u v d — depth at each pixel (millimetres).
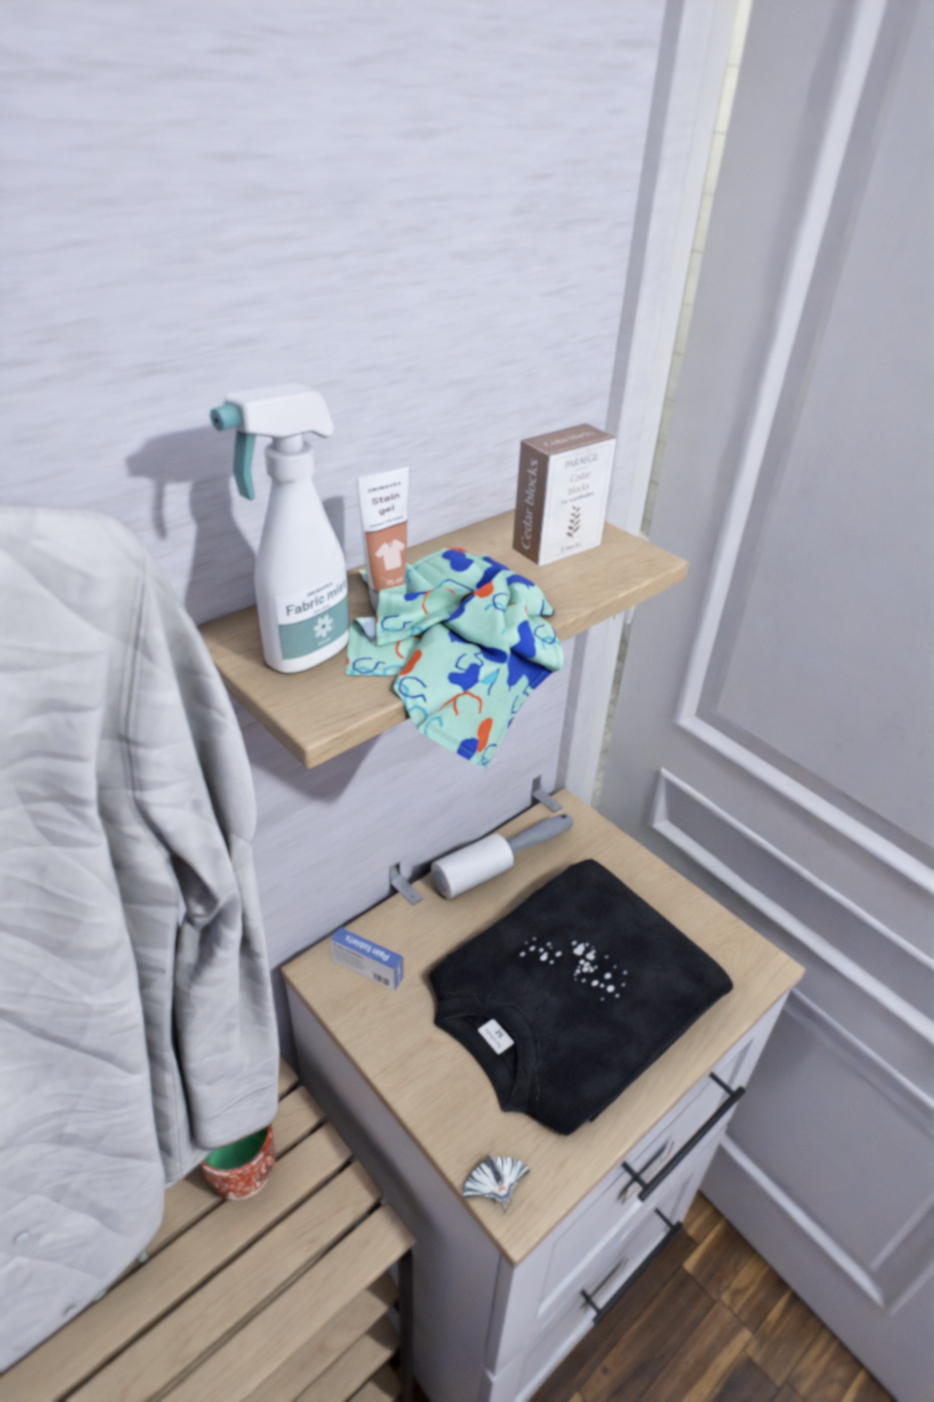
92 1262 740
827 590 988
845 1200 1373
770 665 1090
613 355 950
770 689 1104
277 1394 1050
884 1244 1340
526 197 770
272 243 640
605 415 992
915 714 961
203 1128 761
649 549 899
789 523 993
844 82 781
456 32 654
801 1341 1526
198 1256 968
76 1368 888
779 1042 1352
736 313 944
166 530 698
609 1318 1539
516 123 727
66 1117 646
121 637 468
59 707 459
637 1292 1571
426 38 642
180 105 558
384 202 683
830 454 924
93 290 577
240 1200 1013
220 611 772
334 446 765
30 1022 576
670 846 1374
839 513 941
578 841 1252
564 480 818
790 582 1022
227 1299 938
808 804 1121
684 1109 1083
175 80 550
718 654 1157
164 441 660
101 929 547
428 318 764
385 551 746
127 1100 654
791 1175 1458
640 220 865
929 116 745
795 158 838
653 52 784
